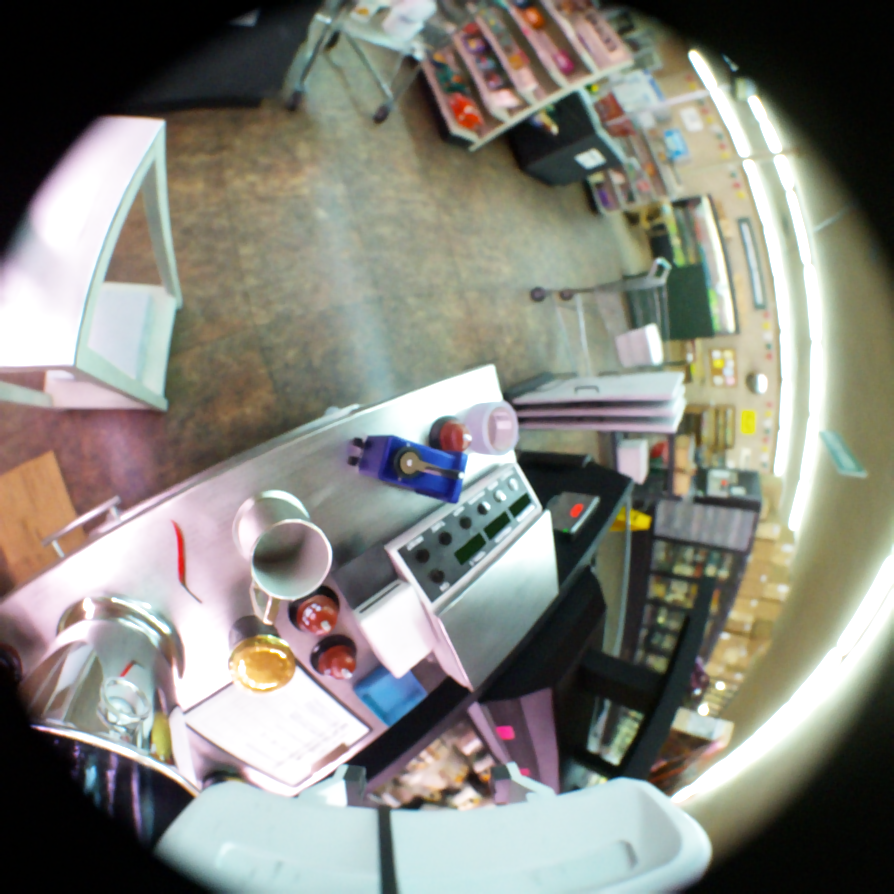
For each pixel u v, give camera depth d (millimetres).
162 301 651
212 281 849
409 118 1257
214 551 314
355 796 99
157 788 118
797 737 1082
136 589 241
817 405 2642
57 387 450
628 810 60
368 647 473
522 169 2008
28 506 439
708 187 4325
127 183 171
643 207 4019
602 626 795
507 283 1959
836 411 2039
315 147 967
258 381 1035
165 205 336
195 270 795
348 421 430
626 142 2386
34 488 460
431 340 1569
